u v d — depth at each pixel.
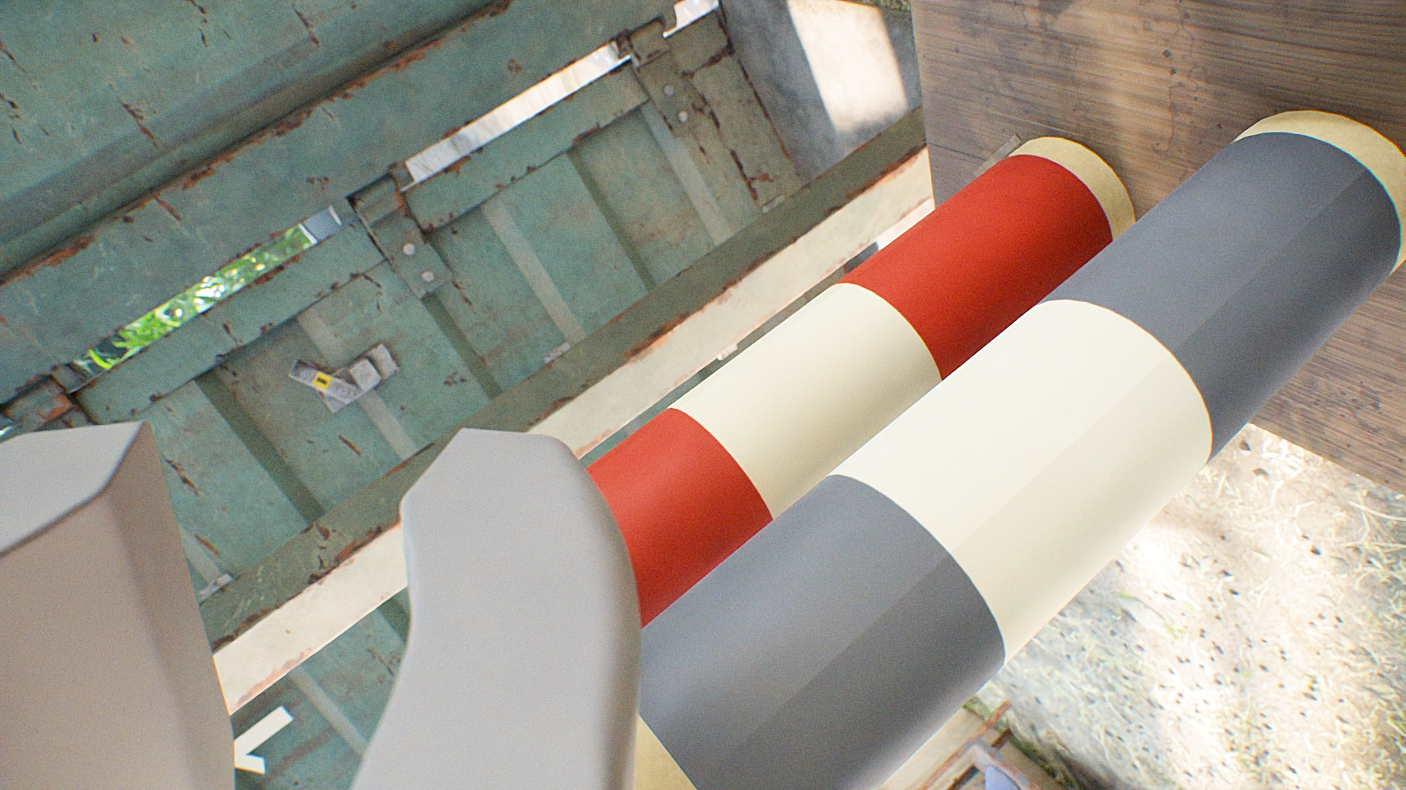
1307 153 0.219
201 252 1.528
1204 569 1.806
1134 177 0.289
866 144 1.184
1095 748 2.719
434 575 0.081
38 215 1.394
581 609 0.078
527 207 1.842
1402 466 0.271
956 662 0.172
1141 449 0.187
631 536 0.238
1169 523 1.810
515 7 1.661
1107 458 0.185
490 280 1.858
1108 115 0.283
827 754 0.162
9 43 1.295
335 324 1.715
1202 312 0.198
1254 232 0.207
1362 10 0.209
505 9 1.652
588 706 0.067
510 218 1.832
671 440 0.253
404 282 1.759
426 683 0.068
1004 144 0.326
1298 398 0.288
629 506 0.242
